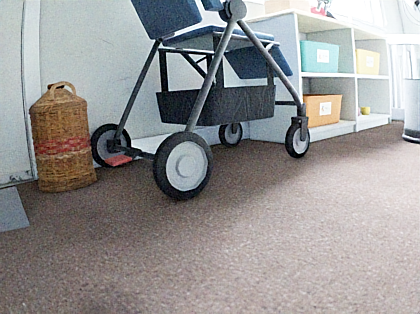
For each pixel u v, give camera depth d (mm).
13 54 1037
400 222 585
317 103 1543
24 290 432
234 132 1487
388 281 402
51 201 882
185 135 815
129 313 397
